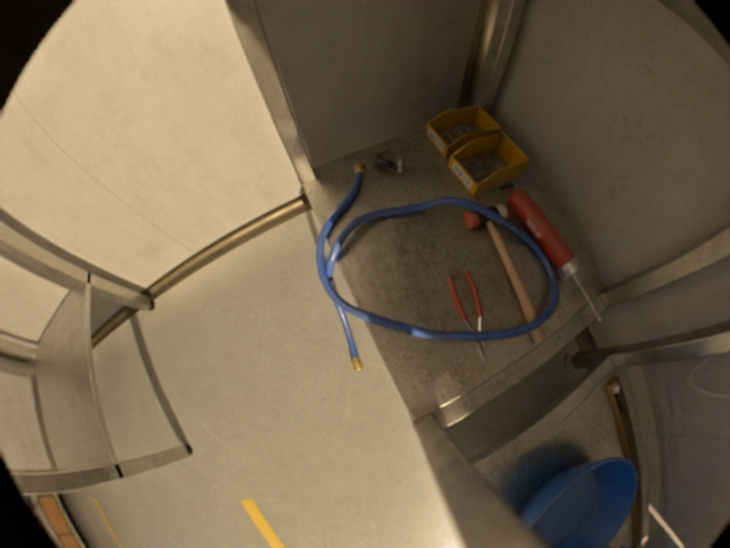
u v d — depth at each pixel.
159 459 0.386
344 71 0.420
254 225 0.728
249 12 0.167
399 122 0.631
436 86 0.546
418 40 0.396
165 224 0.516
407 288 0.470
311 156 0.612
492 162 0.537
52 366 0.283
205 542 0.412
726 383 0.131
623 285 0.378
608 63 0.208
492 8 0.316
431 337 0.428
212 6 0.163
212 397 0.590
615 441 0.350
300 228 0.738
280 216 0.745
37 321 0.287
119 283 0.544
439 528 0.474
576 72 0.286
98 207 0.319
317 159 0.632
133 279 0.580
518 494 0.341
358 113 0.547
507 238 0.498
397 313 0.456
